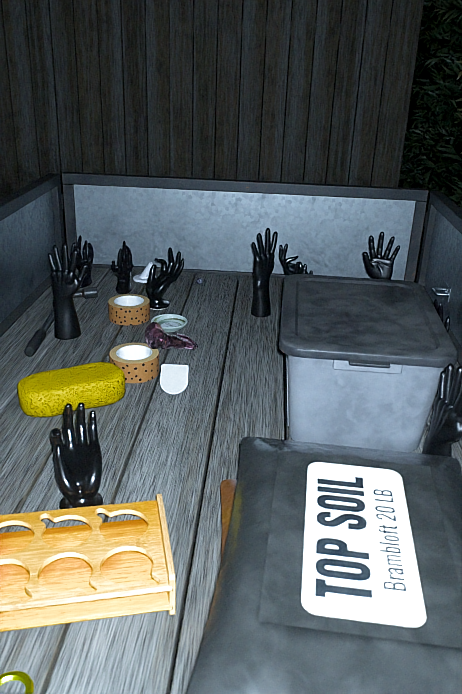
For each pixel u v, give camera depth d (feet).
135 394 4.559
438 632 2.034
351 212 6.767
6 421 4.176
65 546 3.056
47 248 6.698
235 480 3.409
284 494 2.643
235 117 13.908
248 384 4.755
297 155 14.155
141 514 3.132
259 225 6.885
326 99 13.645
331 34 13.126
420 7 12.984
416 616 2.090
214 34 13.263
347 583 2.210
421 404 3.809
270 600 2.130
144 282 6.701
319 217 6.810
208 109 13.879
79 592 2.663
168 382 4.584
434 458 3.107
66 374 4.373
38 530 2.993
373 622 2.062
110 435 4.070
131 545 2.925
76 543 3.077
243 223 6.887
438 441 3.467
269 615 2.073
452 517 2.576
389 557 2.332
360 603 2.132
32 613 2.690
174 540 3.224
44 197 6.518
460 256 5.664
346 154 14.084
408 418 3.865
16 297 5.932
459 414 3.335
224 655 2.010
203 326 5.715
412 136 18.298
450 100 14.238
